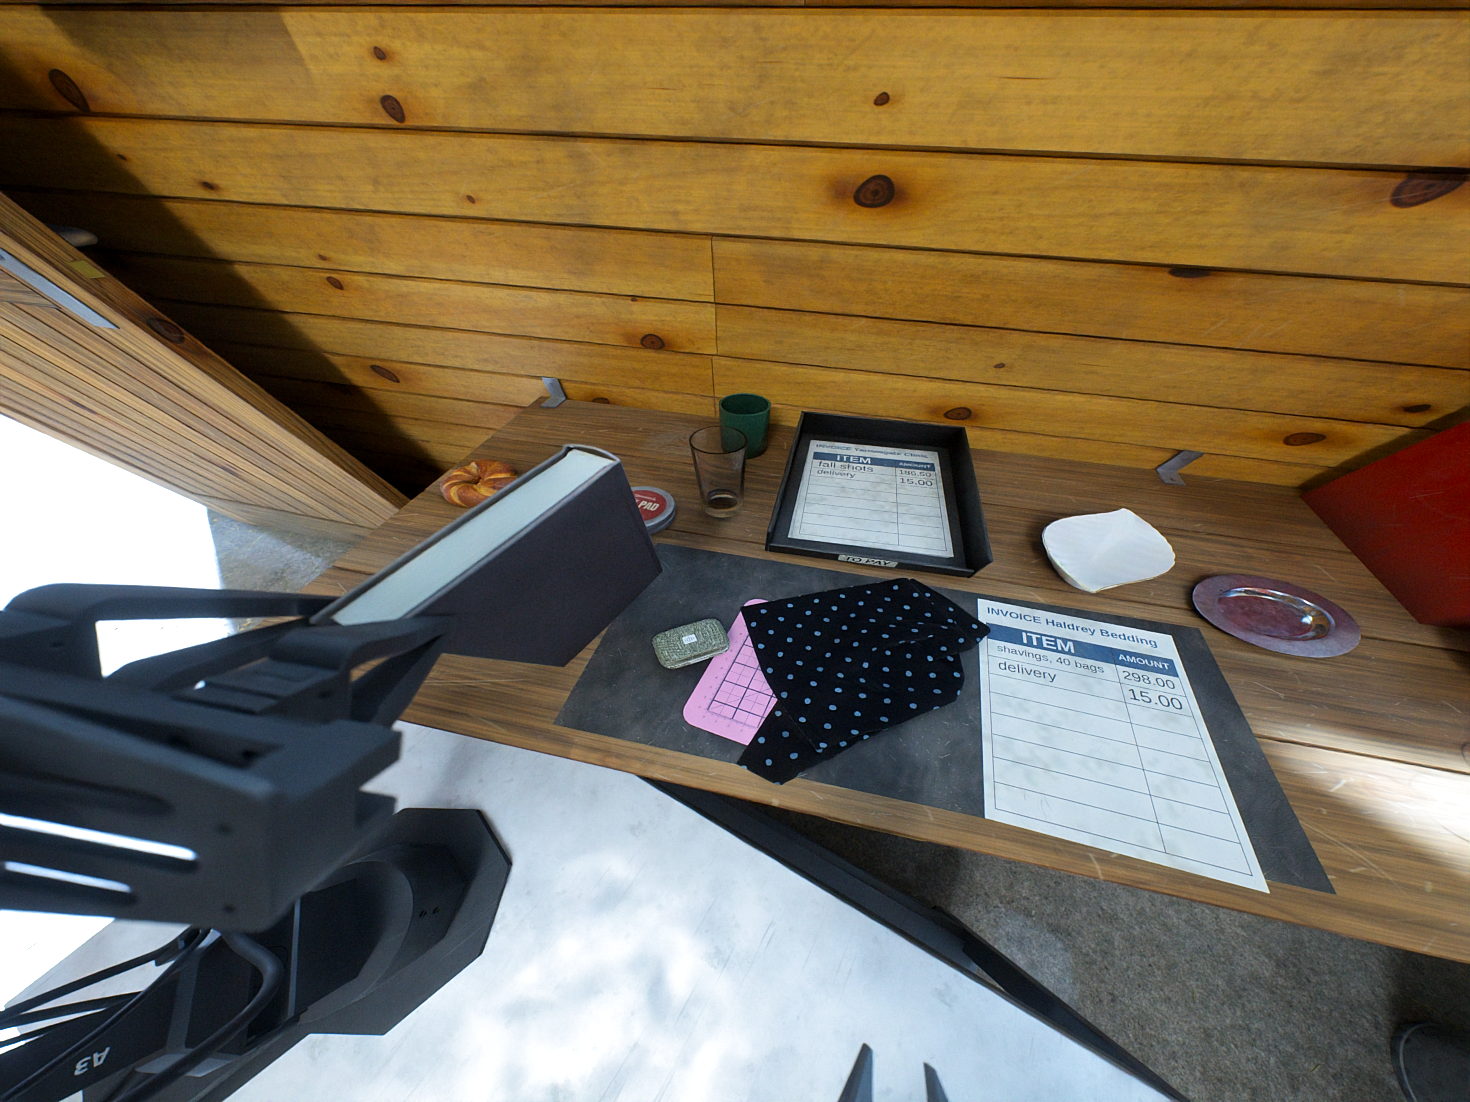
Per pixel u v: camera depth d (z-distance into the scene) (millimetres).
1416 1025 701
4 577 1281
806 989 382
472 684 392
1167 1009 717
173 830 66
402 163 458
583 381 708
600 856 446
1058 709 385
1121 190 368
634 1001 376
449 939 395
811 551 490
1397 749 367
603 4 331
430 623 146
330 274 608
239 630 1171
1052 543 491
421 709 375
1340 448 550
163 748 65
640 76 361
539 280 553
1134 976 743
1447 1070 634
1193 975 745
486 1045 357
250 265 623
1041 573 494
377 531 521
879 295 487
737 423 564
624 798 482
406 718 370
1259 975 746
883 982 386
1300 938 780
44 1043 218
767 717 372
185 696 86
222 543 1388
